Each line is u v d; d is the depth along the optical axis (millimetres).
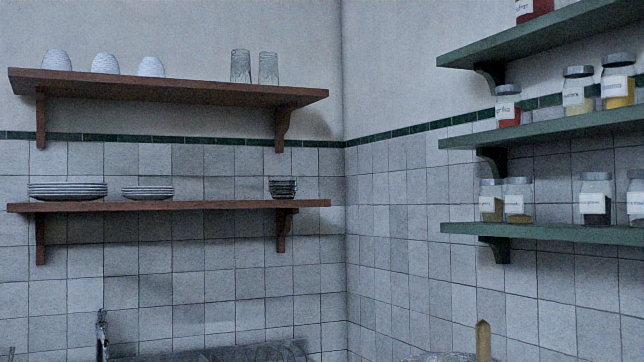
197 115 1906
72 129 1755
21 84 1549
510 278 1336
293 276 2009
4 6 1697
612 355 1092
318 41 2090
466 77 1485
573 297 1174
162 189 1645
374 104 1910
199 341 1873
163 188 1657
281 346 1957
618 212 1081
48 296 1706
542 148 1250
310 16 2082
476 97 1450
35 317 1690
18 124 1698
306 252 2032
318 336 2036
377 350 1880
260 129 1989
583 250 1152
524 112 1298
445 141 1340
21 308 1677
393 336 1792
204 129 1913
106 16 1808
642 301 1037
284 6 2044
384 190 1844
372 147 1915
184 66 1896
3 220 1669
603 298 1110
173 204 1594
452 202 1530
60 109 1744
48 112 1731
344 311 2080
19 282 1678
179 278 1857
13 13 1706
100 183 1581
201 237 1890
